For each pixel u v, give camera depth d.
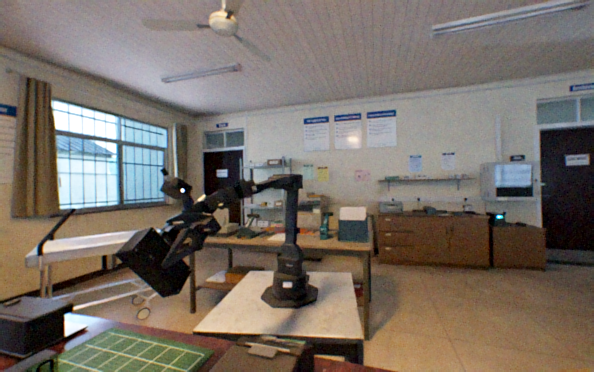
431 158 4.066
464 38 2.665
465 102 3.921
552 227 3.743
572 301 2.509
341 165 4.491
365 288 1.920
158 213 4.433
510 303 2.467
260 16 2.252
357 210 2.003
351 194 4.443
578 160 3.655
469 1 2.130
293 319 0.728
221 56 2.929
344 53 2.919
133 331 0.668
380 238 3.718
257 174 4.971
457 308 2.379
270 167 4.770
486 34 2.607
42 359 0.486
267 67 3.228
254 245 2.201
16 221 2.732
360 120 4.382
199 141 5.367
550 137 3.745
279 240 2.193
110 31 2.444
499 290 2.760
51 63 3.031
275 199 4.862
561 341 1.894
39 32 2.467
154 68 3.189
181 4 2.093
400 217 3.636
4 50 2.684
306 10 2.186
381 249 3.714
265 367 0.395
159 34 2.492
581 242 3.652
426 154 4.087
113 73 3.314
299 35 2.550
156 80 3.543
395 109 4.214
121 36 2.522
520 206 3.721
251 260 4.089
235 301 0.851
